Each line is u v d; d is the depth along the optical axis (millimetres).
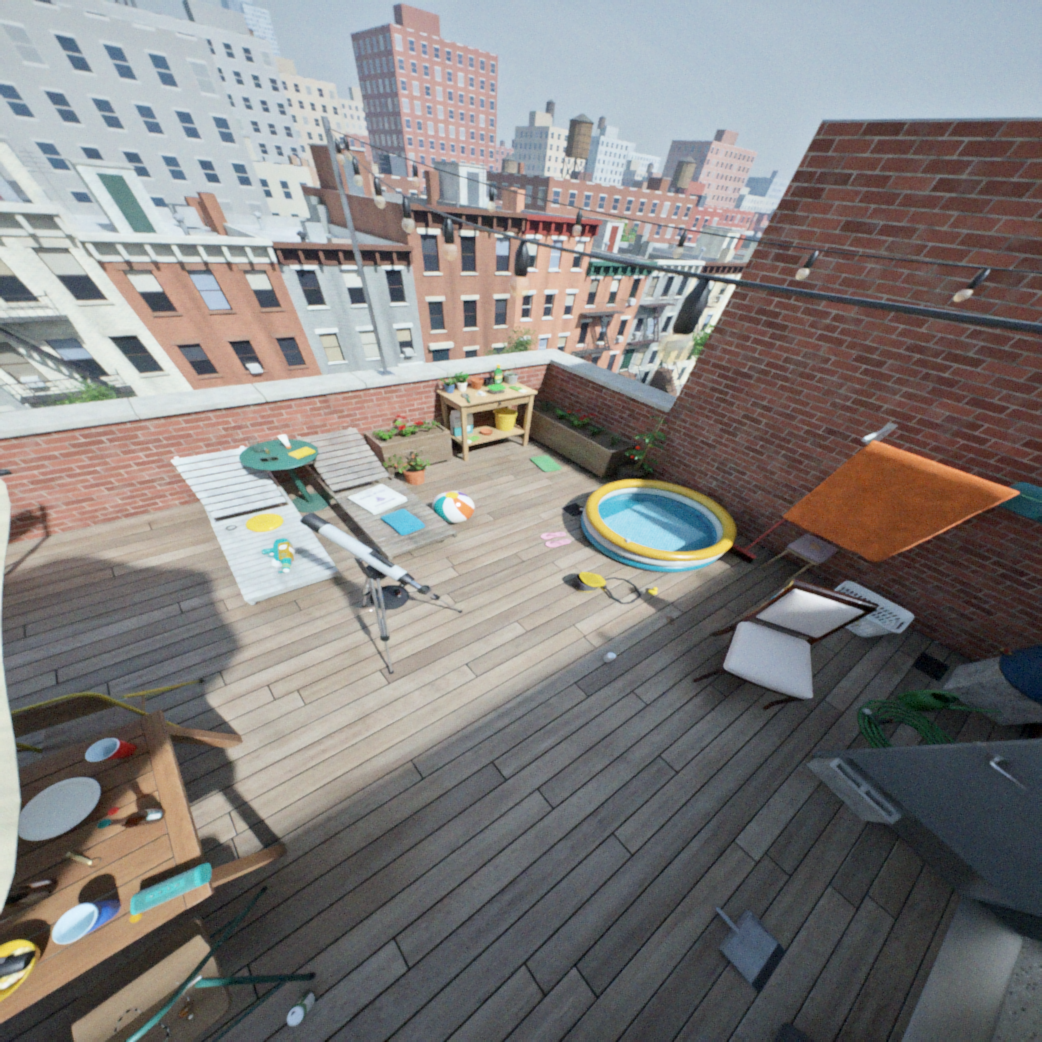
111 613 2621
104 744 1402
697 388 3340
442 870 1789
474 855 1838
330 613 2768
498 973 1569
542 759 2175
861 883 1885
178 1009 1192
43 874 1196
